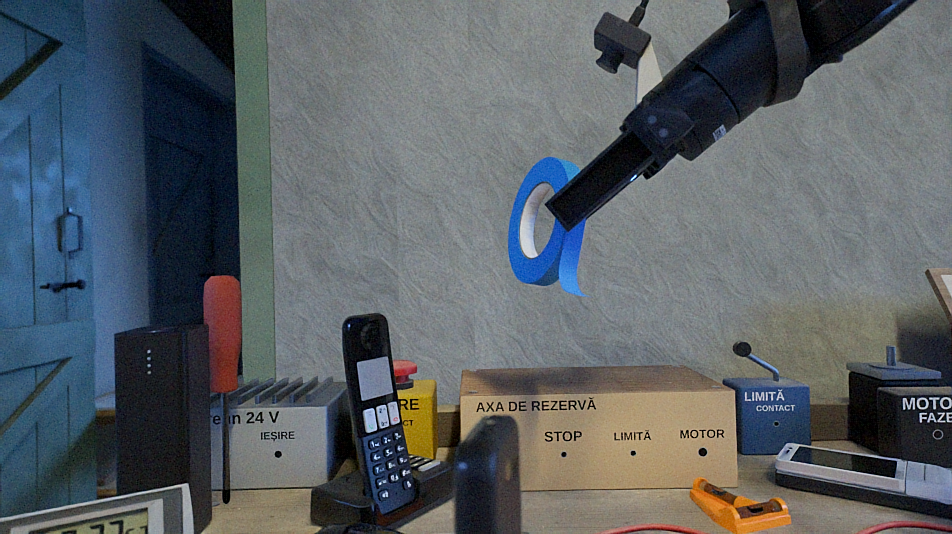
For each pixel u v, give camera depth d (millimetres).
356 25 805
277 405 554
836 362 804
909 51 803
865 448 633
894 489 482
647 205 804
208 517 479
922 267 803
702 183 804
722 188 804
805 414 614
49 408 1807
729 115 394
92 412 1992
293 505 514
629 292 805
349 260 806
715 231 804
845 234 804
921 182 803
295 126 806
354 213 806
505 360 806
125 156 2482
